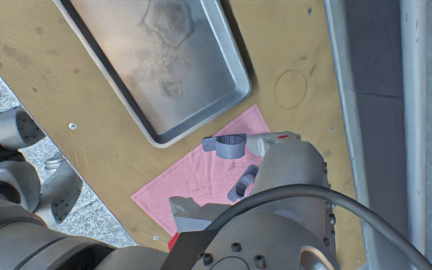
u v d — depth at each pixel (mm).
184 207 164
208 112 436
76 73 364
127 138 420
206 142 471
